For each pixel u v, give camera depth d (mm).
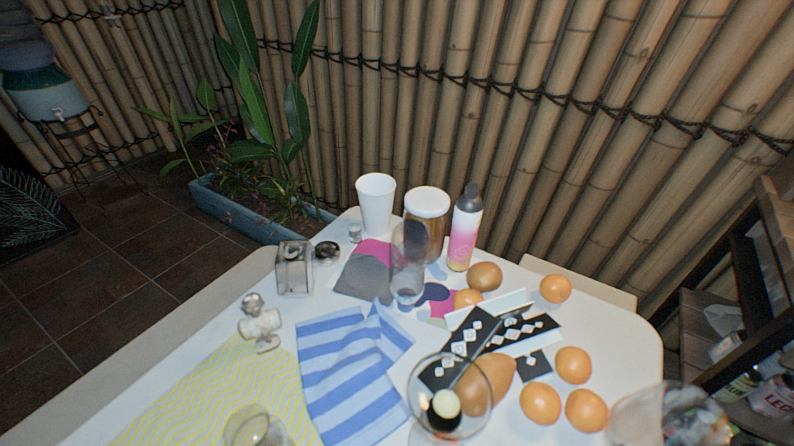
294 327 620
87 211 2051
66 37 1987
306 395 521
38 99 1608
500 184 1302
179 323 964
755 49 767
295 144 1407
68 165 2206
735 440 1021
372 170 1646
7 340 1390
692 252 1090
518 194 1281
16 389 1240
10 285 1609
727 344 822
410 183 1544
